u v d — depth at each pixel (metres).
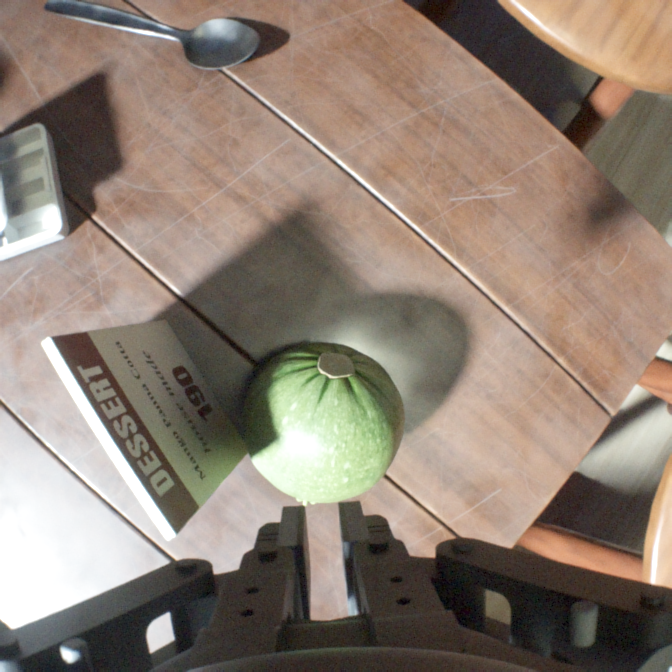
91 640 0.095
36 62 0.370
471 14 0.863
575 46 0.398
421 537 0.383
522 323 0.392
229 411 0.376
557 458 0.392
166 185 0.376
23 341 0.367
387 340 0.385
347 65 0.387
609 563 0.499
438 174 0.390
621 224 0.400
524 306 0.392
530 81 0.867
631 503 0.864
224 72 0.383
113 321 0.372
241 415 0.377
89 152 0.372
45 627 0.095
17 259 0.367
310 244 0.382
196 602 0.120
